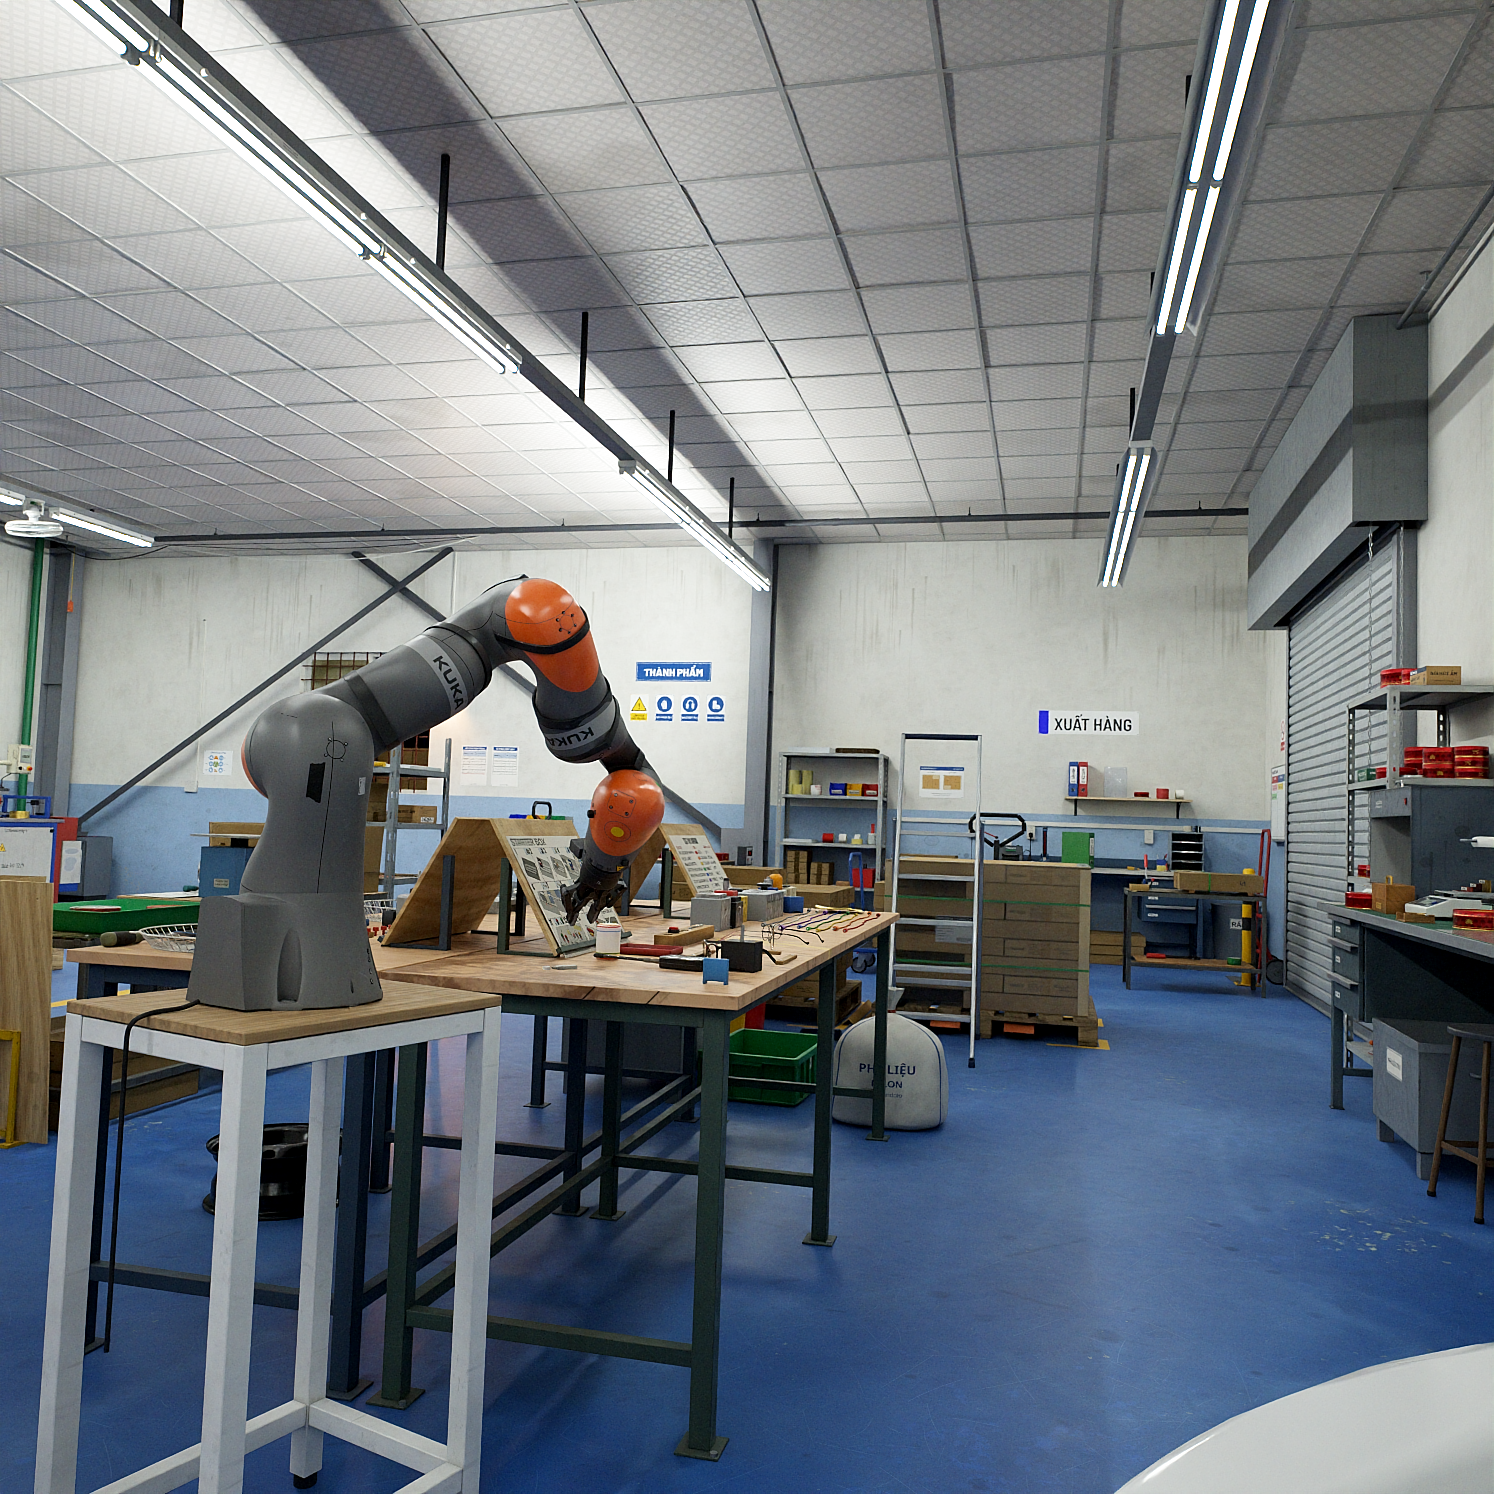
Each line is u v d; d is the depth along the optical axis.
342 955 1.745
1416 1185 4.039
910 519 10.723
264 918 1.697
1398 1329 2.827
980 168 5.213
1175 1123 4.800
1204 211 4.236
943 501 10.477
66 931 4.256
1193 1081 5.649
